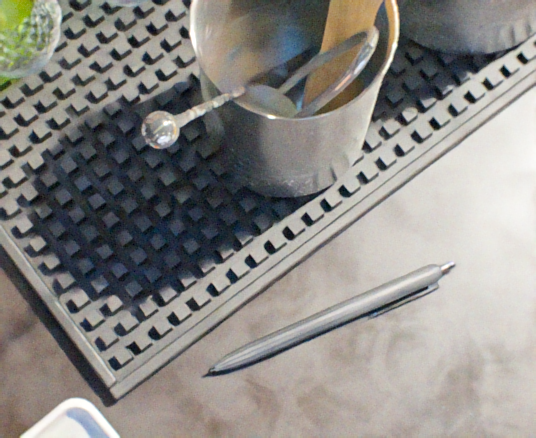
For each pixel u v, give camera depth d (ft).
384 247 2.398
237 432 2.304
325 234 2.370
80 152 2.407
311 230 2.393
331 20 2.032
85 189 2.392
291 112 2.390
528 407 2.323
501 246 2.401
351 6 1.933
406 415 2.316
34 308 2.358
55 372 2.328
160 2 2.506
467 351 2.349
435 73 2.460
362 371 2.336
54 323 2.352
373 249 2.396
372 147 2.416
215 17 2.187
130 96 2.436
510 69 2.461
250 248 2.382
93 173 2.416
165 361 2.307
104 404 2.314
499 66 2.484
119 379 2.315
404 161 2.431
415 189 2.428
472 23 2.327
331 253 2.393
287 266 2.354
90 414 2.266
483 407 2.322
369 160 2.430
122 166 2.416
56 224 2.369
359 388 2.328
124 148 2.430
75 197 2.403
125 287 2.339
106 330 2.318
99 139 2.416
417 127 2.449
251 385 2.327
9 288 2.368
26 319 2.353
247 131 2.099
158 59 2.472
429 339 2.353
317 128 2.050
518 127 2.463
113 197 2.396
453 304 2.371
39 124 2.419
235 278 2.367
